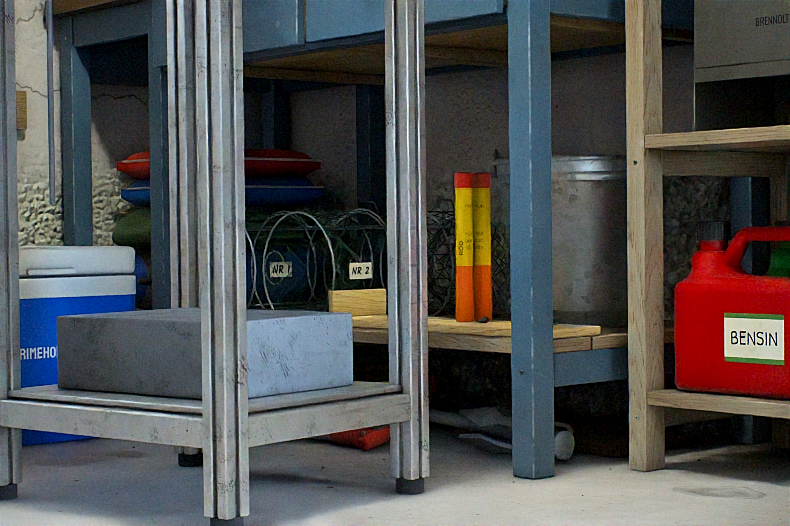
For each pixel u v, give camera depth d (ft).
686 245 9.191
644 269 7.705
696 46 7.641
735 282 7.447
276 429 6.439
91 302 9.178
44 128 10.966
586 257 8.428
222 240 6.188
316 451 8.589
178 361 6.706
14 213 7.151
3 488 7.124
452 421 8.638
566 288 8.474
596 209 8.388
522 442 7.579
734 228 8.681
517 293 7.581
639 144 7.707
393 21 7.139
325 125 11.726
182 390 6.695
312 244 9.869
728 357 7.449
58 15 10.801
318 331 6.996
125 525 6.504
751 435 8.628
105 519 6.645
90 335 7.053
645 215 7.703
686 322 7.625
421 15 7.169
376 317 8.910
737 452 8.379
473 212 8.432
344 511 6.764
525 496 7.087
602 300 8.478
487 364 10.490
